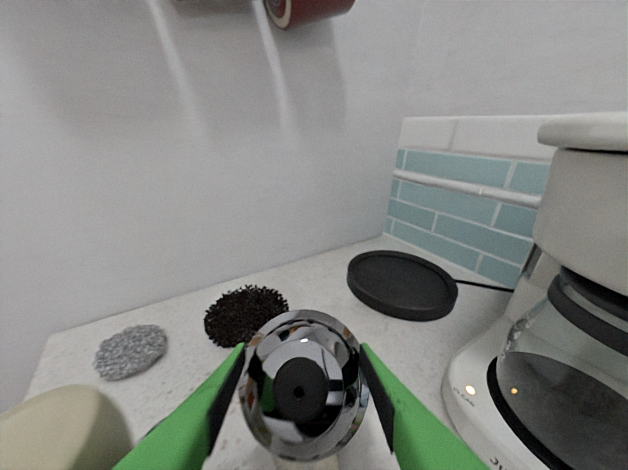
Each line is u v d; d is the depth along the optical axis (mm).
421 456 75
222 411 106
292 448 123
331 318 163
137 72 266
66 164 260
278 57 343
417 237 555
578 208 135
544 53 341
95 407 80
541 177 361
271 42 332
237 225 396
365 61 427
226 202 372
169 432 81
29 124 236
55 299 294
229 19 297
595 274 129
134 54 260
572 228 139
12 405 307
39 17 218
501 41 376
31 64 225
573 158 139
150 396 236
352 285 391
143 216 316
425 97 488
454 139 451
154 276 350
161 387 244
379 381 113
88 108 255
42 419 76
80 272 299
